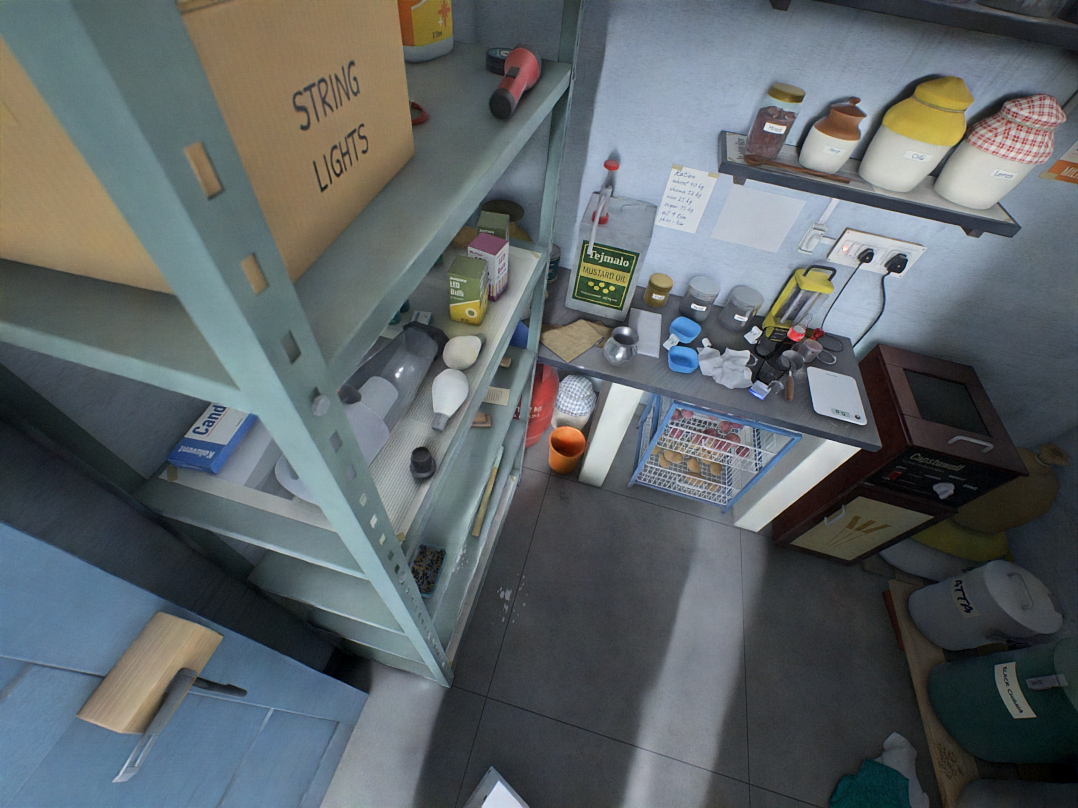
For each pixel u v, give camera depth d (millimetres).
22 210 287
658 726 1522
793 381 1485
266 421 296
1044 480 1593
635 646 1672
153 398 615
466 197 466
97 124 152
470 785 1374
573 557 1862
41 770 450
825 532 1780
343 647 1492
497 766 1410
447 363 782
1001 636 1494
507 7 1235
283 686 885
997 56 1067
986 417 1432
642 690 1584
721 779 1450
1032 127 1010
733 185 1427
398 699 1491
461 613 1597
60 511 536
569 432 2083
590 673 1600
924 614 1701
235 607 911
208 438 647
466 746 1433
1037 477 1598
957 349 1650
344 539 462
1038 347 1568
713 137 1342
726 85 1241
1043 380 1655
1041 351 1576
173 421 655
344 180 383
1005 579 1504
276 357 244
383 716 1458
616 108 1350
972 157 1089
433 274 984
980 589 1516
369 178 422
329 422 314
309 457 323
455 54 774
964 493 1439
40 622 403
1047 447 1581
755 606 1815
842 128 1108
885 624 1826
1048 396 1699
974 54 1074
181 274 202
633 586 1813
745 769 1473
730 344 1619
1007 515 1663
